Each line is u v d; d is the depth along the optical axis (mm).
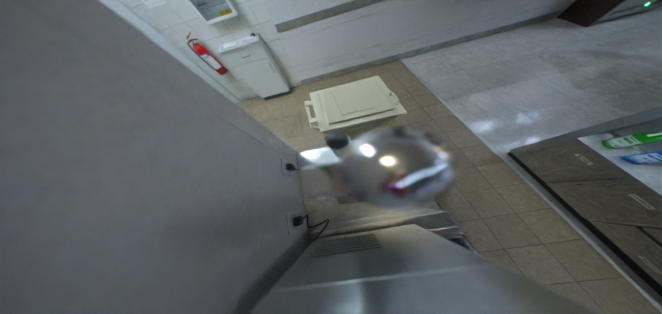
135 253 134
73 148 122
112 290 117
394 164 88
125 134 155
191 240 180
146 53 204
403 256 215
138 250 136
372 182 93
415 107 1830
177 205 178
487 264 162
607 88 1491
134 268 131
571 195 1024
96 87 146
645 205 773
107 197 130
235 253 231
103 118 144
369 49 2104
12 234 90
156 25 1466
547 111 1494
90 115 136
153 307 134
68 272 103
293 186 561
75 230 110
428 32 2013
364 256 238
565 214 1098
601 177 877
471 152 1442
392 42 2062
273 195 399
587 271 948
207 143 251
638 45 1659
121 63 173
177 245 165
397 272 177
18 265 89
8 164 96
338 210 561
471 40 2234
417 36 2041
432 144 93
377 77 924
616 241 905
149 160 167
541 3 1901
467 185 1311
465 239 329
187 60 1783
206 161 237
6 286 84
